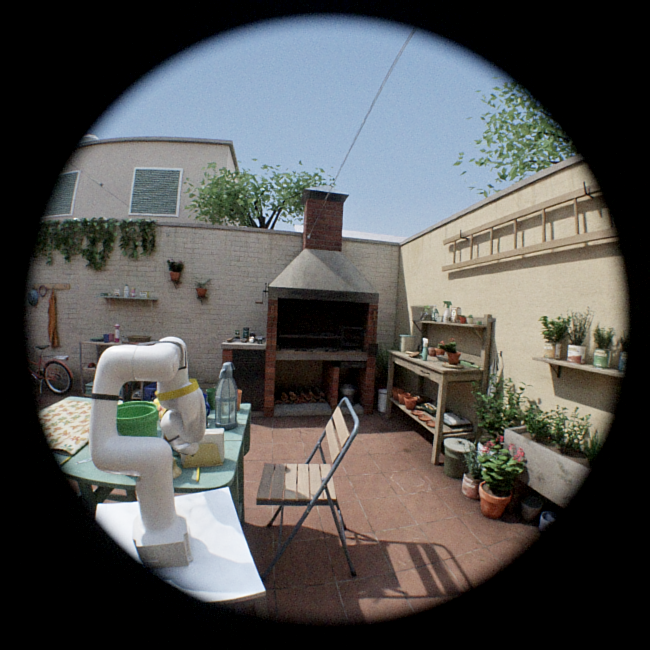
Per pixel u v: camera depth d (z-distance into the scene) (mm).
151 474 487
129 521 579
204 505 698
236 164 7623
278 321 3797
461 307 2728
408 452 2464
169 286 3569
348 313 3987
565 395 1582
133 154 6150
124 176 6141
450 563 1209
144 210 6260
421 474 2096
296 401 3475
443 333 3018
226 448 1026
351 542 1391
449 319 2744
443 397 2222
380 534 1455
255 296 3802
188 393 656
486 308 2378
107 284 3396
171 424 676
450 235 2934
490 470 1555
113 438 497
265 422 3013
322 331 3924
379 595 1041
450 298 2915
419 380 3352
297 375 3967
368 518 1592
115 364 522
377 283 4150
